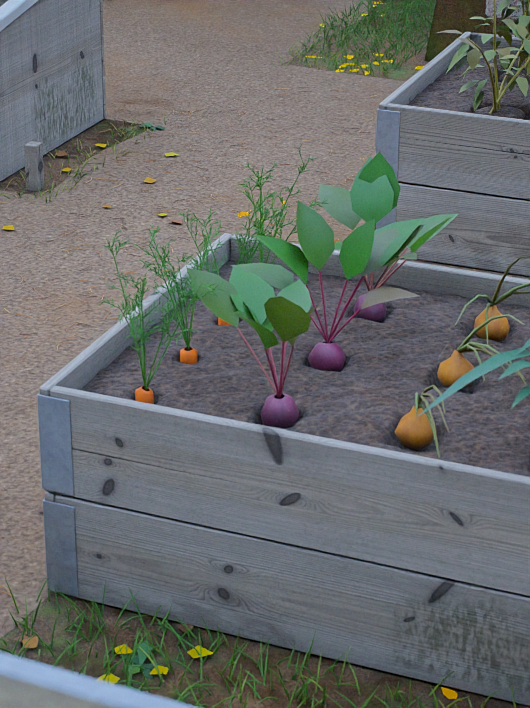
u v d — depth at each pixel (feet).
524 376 10.292
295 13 23.043
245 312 9.827
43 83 17.388
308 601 9.620
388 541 9.261
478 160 14.567
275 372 9.806
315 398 10.013
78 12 17.826
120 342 10.521
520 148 14.385
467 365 10.209
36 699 4.748
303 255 10.331
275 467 9.351
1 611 10.144
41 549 10.769
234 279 9.966
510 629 9.185
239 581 9.749
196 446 9.496
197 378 10.225
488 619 9.213
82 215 16.100
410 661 9.515
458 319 10.160
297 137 18.248
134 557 9.971
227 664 9.600
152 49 21.367
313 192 16.709
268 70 20.552
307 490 9.331
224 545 9.690
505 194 14.595
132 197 16.550
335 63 20.663
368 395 10.047
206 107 19.194
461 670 9.409
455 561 9.149
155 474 9.679
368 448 9.118
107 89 19.799
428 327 10.914
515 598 9.097
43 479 9.993
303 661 9.641
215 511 9.621
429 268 11.400
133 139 18.168
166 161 17.516
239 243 10.830
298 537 9.475
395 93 14.993
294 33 22.106
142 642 9.784
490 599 9.159
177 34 22.024
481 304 11.263
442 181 14.766
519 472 9.239
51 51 17.432
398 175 14.900
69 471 9.896
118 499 9.849
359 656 9.634
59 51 17.587
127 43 21.615
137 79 20.174
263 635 9.835
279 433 9.266
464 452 9.442
